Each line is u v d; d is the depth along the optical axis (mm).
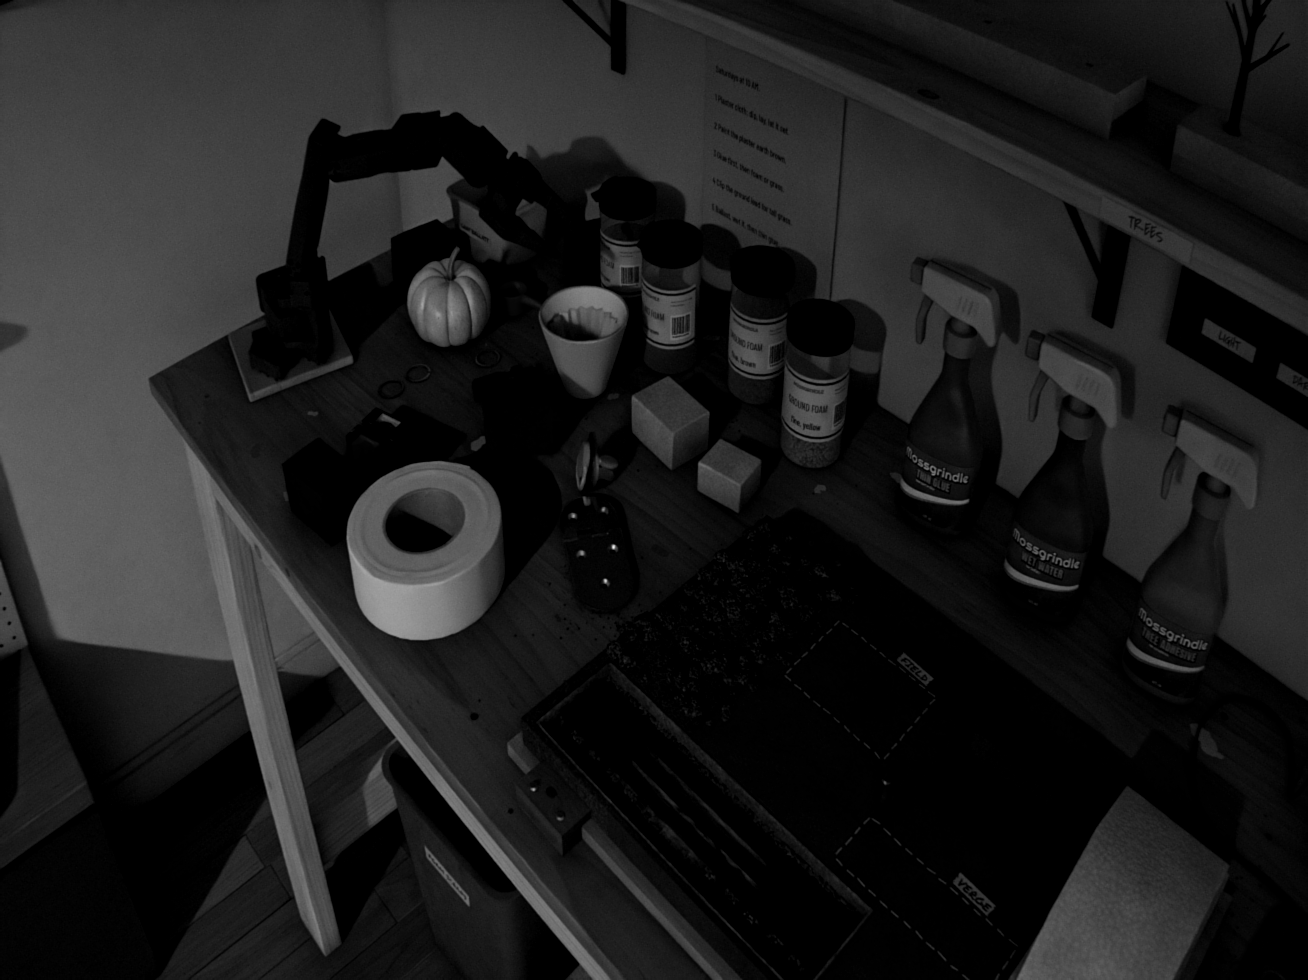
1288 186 696
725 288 1432
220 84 1669
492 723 962
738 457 1168
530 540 1126
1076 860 810
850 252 1250
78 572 1774
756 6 983
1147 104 858
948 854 820
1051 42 855
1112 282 995
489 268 1498
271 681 1534
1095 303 1017
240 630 1479
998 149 792
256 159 1768
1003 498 1174
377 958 1833
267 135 1767
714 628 984
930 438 1090
